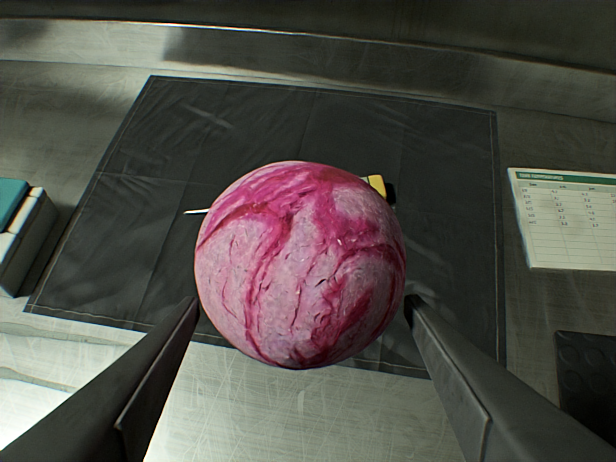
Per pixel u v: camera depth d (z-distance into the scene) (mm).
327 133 637
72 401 92
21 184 510
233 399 439
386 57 641
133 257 527
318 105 669
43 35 700
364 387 445
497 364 107
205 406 435
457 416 104
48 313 488
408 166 602
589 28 561
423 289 503
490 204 567
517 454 77
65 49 717
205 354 464
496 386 97
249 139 631
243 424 426
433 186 583
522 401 91
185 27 654
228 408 434
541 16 564
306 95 681
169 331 130
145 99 681
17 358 459
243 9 633
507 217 557
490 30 594
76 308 491
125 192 581
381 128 642
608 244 529
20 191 506
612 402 425
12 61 750
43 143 635
